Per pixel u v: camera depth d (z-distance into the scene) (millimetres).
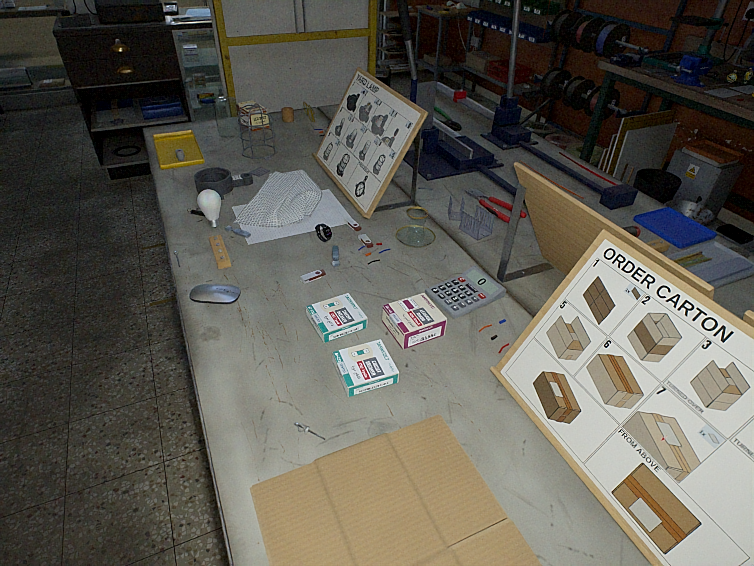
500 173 1595
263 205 1382
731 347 626
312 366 916
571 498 724
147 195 3093
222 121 1905
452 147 1643
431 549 655
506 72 4441
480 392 877
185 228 1286
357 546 656
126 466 1625
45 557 1397
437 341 977
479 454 778
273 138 1643
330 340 970
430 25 5325
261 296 1074
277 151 1692
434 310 982
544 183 927
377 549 653
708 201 2792
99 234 2726
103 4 2737
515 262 1199
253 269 1151
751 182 2808
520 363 868
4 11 3632
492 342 978
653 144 2980
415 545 659
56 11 3743
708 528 610
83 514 1496
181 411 1804
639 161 3011
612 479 710
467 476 740
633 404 707
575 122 3879
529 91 4029
